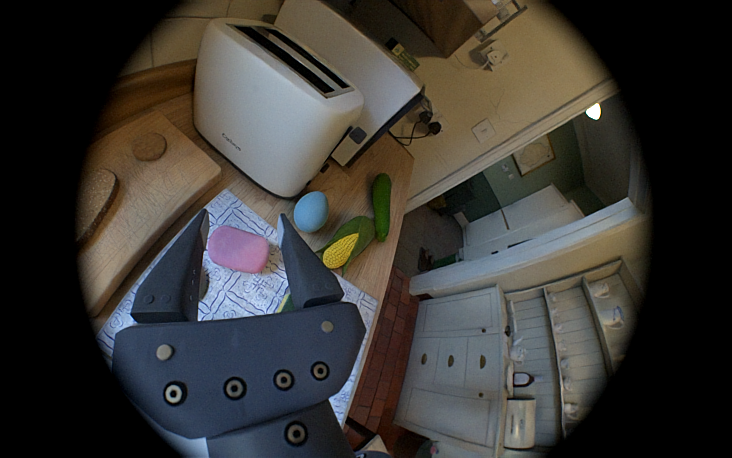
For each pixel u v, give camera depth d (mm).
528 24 275
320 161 253
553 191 2240
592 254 737
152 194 144
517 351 940
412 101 273
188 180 184
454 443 650
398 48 379
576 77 305
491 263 1242
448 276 1524
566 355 709
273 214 282
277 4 226
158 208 147
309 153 216
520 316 1197
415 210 2563
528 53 342
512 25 302
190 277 66
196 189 189
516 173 2556
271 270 246
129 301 105
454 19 171
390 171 600
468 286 1449
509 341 1051
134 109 140
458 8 134
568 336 773
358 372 262
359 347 78
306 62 183
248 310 202
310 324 73
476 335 1117
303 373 54
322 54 242
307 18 195
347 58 241
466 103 569
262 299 221
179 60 168
